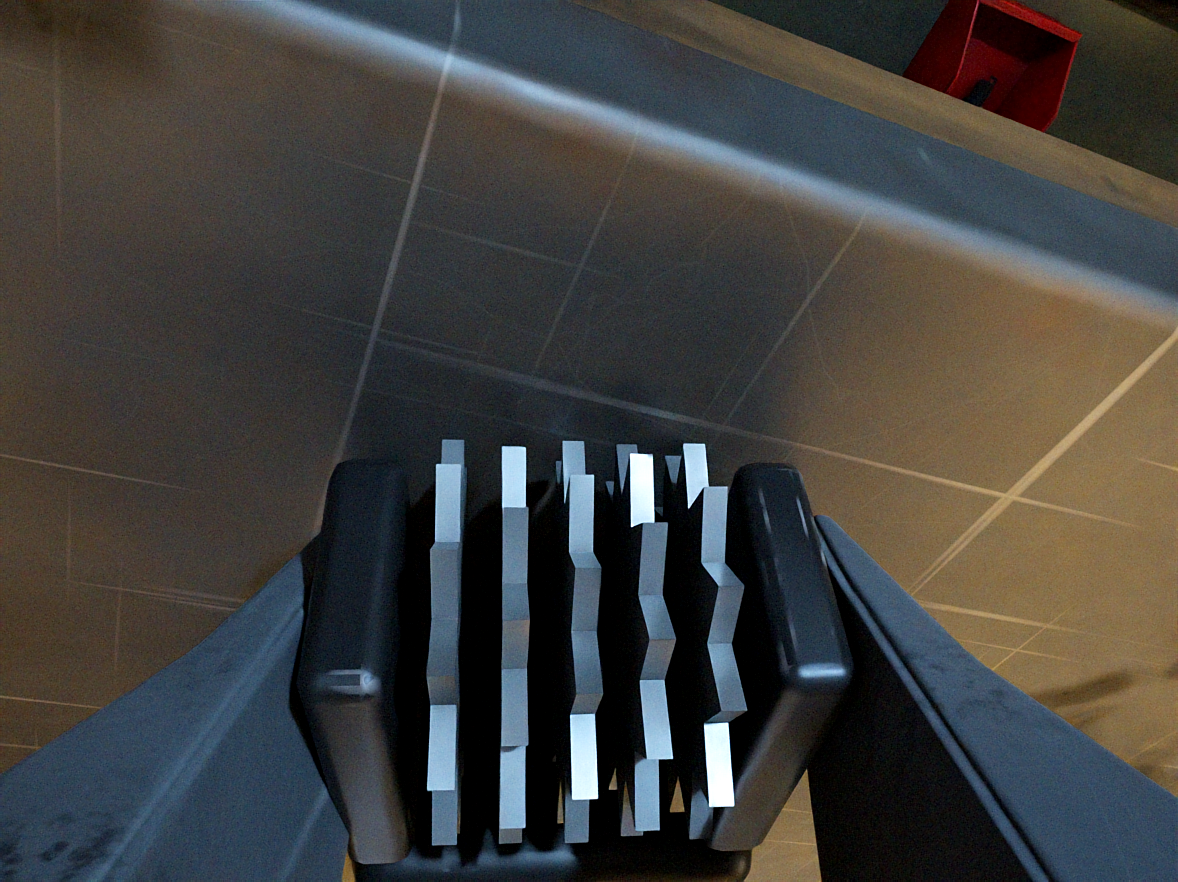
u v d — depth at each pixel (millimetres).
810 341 89
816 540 83
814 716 77
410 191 75
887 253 82
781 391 93
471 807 102
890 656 72
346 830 89
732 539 88
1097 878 50
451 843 77
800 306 86
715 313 85
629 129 73
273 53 66
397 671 78
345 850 89
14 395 87
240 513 101
